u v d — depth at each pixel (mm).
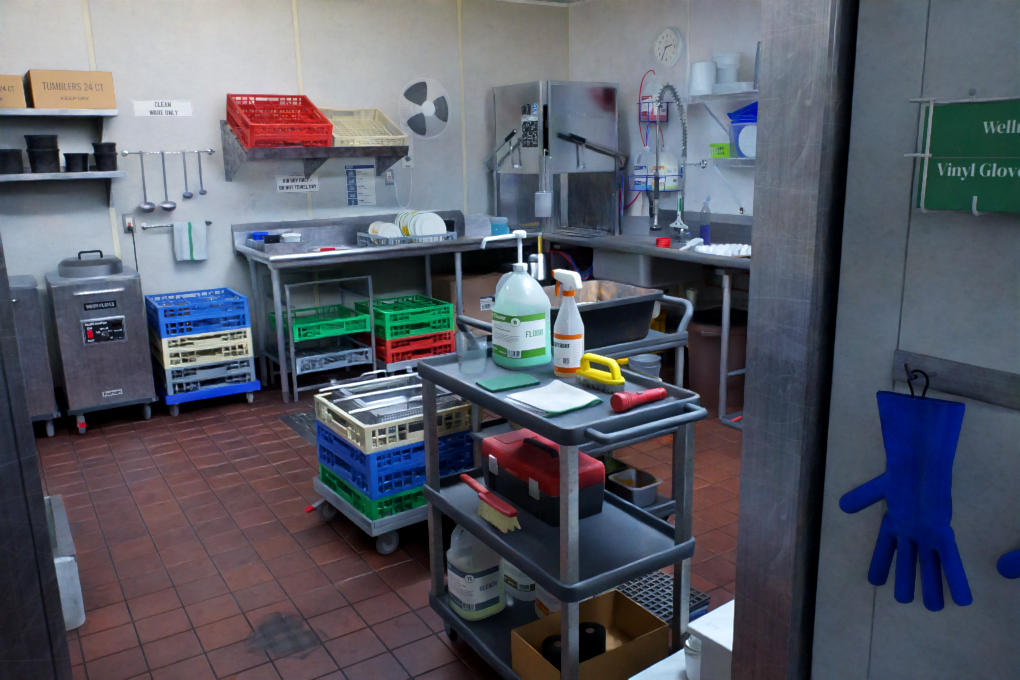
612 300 2761
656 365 5058
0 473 645
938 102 989
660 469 3848
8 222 4586
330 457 3237
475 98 6055
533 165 5609
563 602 1869
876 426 1156
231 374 4851
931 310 1063
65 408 4511
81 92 4414
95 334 4411
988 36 957
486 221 6126
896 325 1108
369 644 2526
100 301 4415
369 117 5633
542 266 5594
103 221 4847
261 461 4047
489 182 6251
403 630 2596
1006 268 977
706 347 4682
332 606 2741
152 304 4730
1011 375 983
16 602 668
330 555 3089
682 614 2082
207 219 5163
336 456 3202
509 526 2178
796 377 1210
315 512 3460
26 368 4280
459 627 2335
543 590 2346
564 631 1883
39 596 677
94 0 4619
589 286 3162
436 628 2603
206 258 5131
